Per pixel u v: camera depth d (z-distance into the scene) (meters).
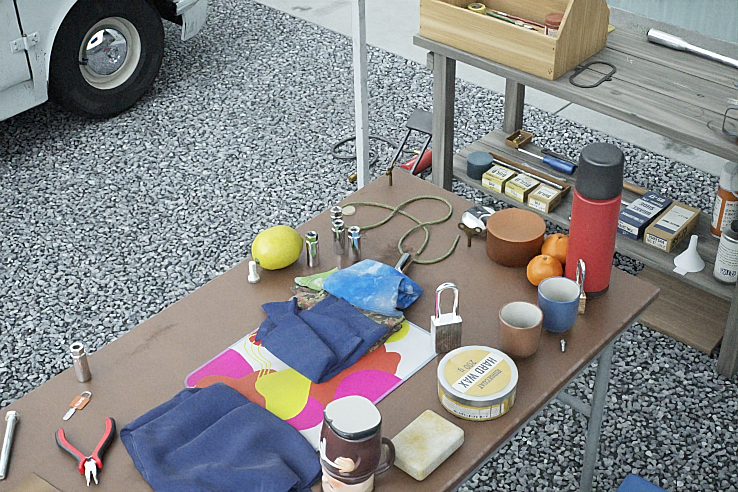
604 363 1.822
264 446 1.479
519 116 3.156
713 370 2.617
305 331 1.652
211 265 3.010
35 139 3.623
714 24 3.863
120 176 3.413
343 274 1.767
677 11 3.943
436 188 2.033
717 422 2.471
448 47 2.719
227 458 1.453
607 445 2.428
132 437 1.495
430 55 2.784
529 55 2.564
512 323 1.654
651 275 2.899
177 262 3.037
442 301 1.754
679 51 2.673
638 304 1.736
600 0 2.582
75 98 3.555
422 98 3.797
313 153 3.505
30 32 3.261
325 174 3.398
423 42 2.769
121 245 3.111
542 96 3.787
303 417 1.541
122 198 3.310
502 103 3.765
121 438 1.513
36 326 2.818
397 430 1.518
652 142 3.511
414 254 1.862
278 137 3.590
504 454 2.413
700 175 3.343
